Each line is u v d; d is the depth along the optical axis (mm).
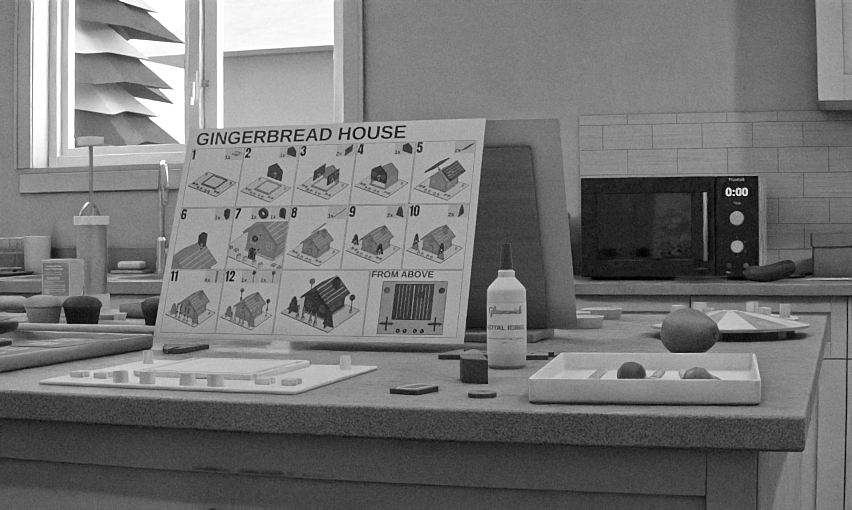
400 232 1730
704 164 4035
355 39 4351
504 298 1466
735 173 4008
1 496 1345
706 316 1532
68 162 4820
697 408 1135
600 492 1160
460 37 4259
